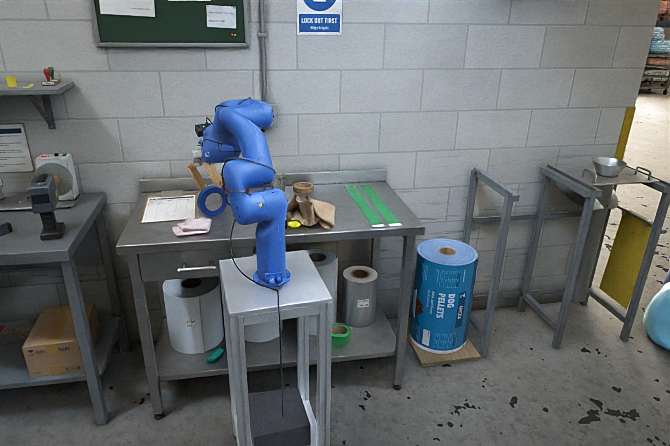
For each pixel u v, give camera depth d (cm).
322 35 222.2
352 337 241.5
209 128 192.3
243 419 166.7
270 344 235.7
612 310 281.3
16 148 216.9
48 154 214.5
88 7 201.5
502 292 298.6
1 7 196.0
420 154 253.6
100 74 211.9
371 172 248.7
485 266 288.8
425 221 269.6
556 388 240.1
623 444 209.9
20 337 234.3
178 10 206.7
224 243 188.5
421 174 258.1
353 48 226.9
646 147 659.5
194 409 224.0
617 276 283.0
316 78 229.1
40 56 205.2
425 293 250.1
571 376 248.0
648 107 926.6
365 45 227.4
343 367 251.5
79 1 200.1
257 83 225.2
